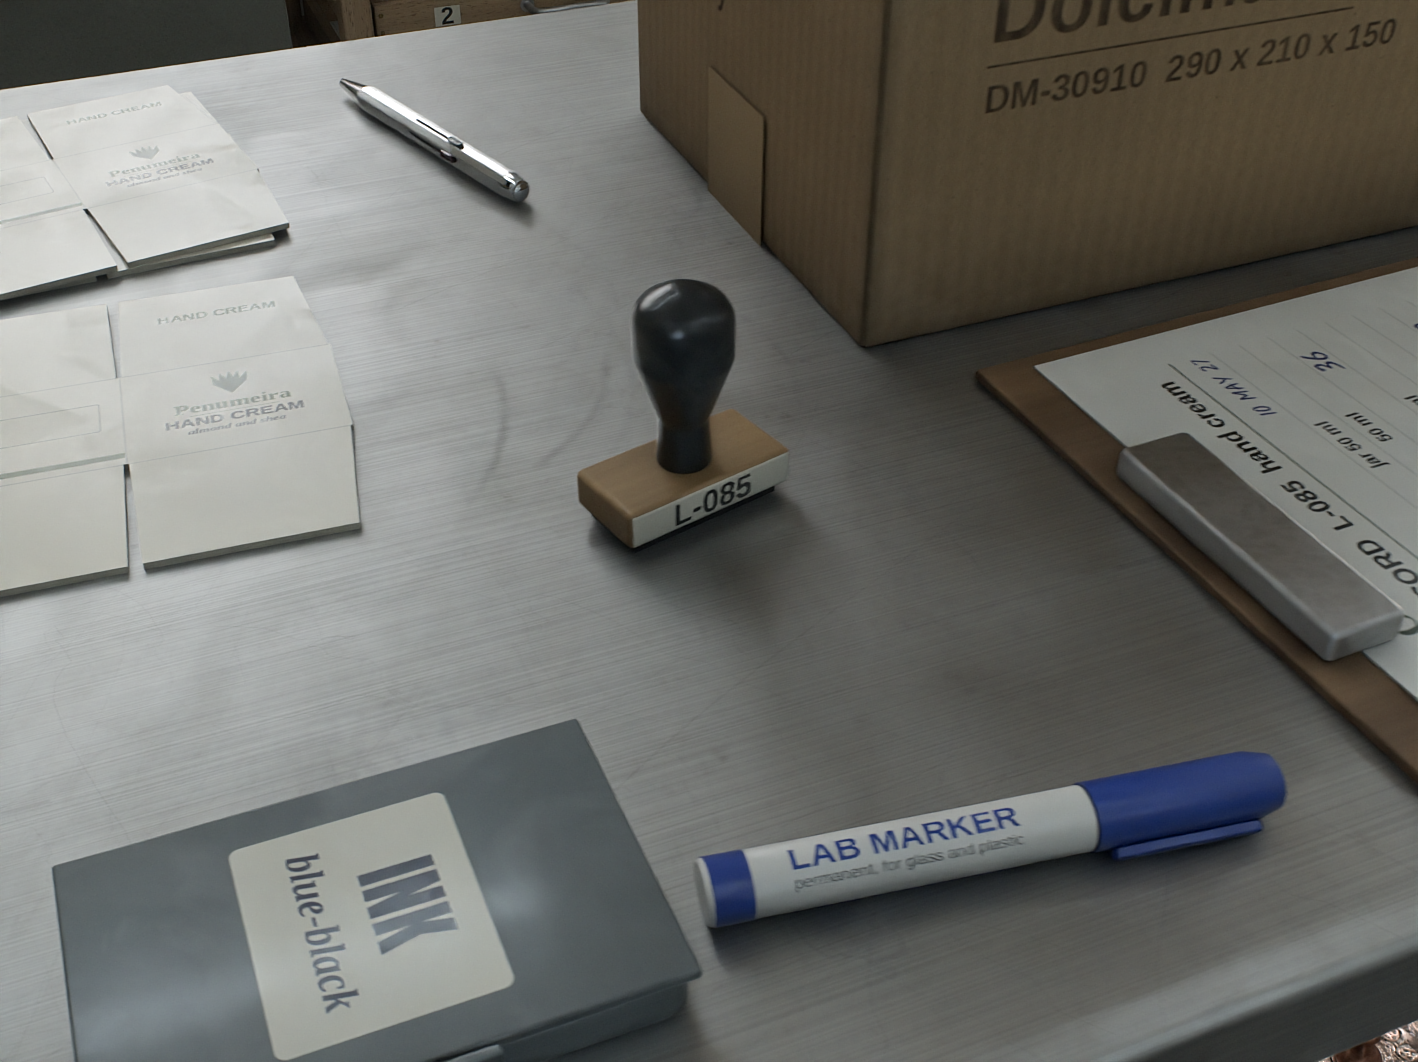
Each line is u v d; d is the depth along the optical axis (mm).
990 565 444
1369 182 578
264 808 352
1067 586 437
